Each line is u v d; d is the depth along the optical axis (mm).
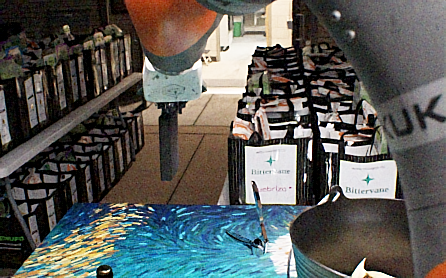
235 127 2097
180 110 988
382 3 306
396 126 338
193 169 4428
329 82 2842
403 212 1060
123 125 4560
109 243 1388
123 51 4440
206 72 8725
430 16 296
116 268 1267
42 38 7311
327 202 1066
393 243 1075
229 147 2072
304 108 2541
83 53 3577
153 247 1362
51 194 3139
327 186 1881
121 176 4282
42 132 2975
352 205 1084
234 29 13312
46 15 7202
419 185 330
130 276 1232
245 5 537
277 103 2386
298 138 2019
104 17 6187
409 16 301
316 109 2444
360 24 322
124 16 7064
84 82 3598
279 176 2078
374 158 1830
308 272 869
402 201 1057
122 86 4145
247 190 2117
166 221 1504
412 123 323
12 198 2778
